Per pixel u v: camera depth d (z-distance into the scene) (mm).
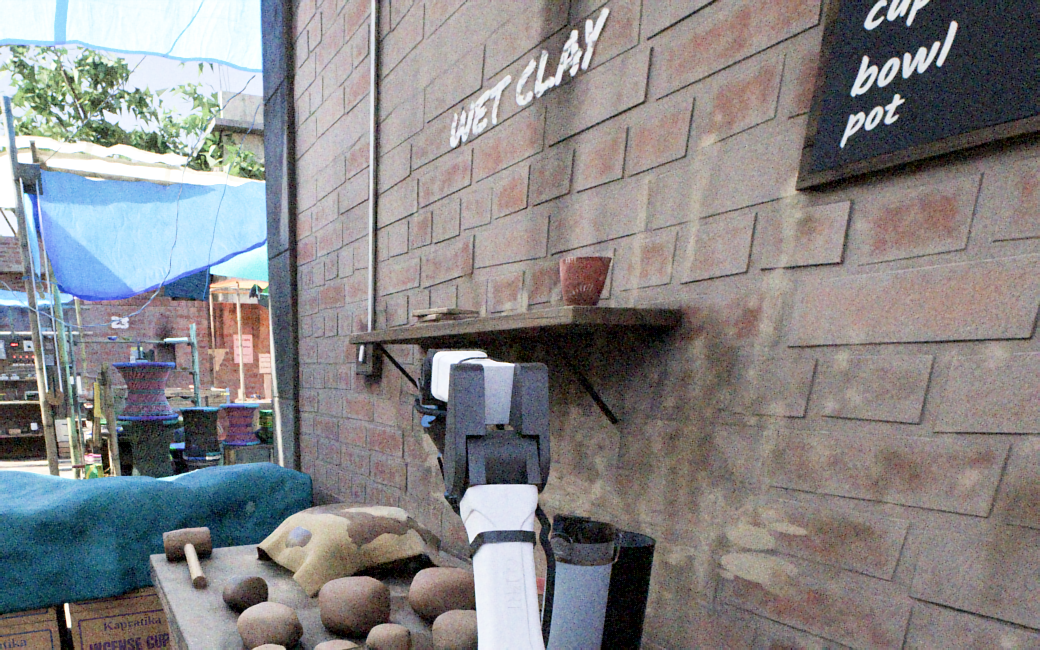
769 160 823
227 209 4186
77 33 3071
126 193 4327
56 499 2120
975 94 624
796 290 811
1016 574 645
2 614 2094
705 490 954
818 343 792
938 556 703
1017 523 640
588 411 1161
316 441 2487
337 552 1356
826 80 741
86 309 9284
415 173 1620
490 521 599
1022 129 597
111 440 3776
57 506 2069
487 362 673
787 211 808
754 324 864
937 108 652
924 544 714
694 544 987
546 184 1194
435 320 1318
